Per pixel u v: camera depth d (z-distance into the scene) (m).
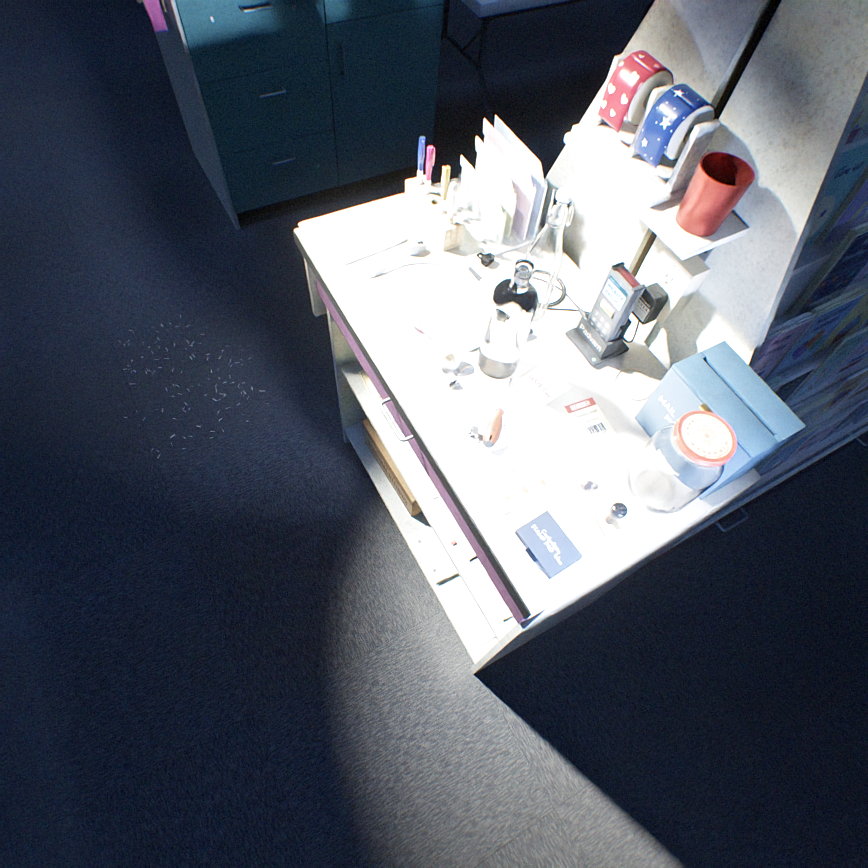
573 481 0.929
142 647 1.595
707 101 0.807
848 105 0.661
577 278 1.155
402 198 1.225
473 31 3.381
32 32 2.966
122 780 1.440
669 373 0.877
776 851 1.496
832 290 1.011
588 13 3.615
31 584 1.649
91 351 2.053
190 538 1.757
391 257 1.136
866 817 1.554
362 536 1.811
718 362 0.871
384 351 1.022
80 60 2.888
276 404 2.017
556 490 0.917
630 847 1.470
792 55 0.691
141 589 1.670
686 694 1.667
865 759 1.625
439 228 1.128
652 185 0.836
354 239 1.140
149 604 1.652
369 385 1.560
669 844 1.481
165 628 1.624
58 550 1.702
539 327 1.082
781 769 1.592
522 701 1.617
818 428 1.370
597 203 1.081
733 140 0.797
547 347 1.060
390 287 1.097
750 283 0.864
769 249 0.815
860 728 1.665
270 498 1.845
